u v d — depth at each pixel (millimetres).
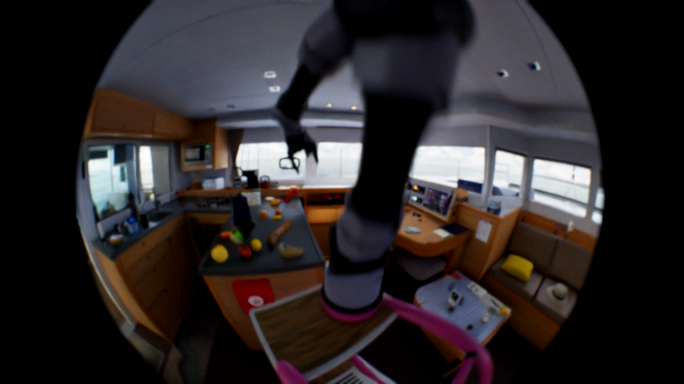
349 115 1927
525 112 688
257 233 943
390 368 602
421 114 114
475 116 1007
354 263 307
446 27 57
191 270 1060
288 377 140
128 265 288
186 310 738
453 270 1282
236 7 257
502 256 1109
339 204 2306
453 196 1395
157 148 1331
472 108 952
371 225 208
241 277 571
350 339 262
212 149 1634
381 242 224
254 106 1491
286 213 1353
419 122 125
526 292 496
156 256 619
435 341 707
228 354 547
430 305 856
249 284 559
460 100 1071
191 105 1039
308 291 429
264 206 1506
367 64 99
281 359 189
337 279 334
